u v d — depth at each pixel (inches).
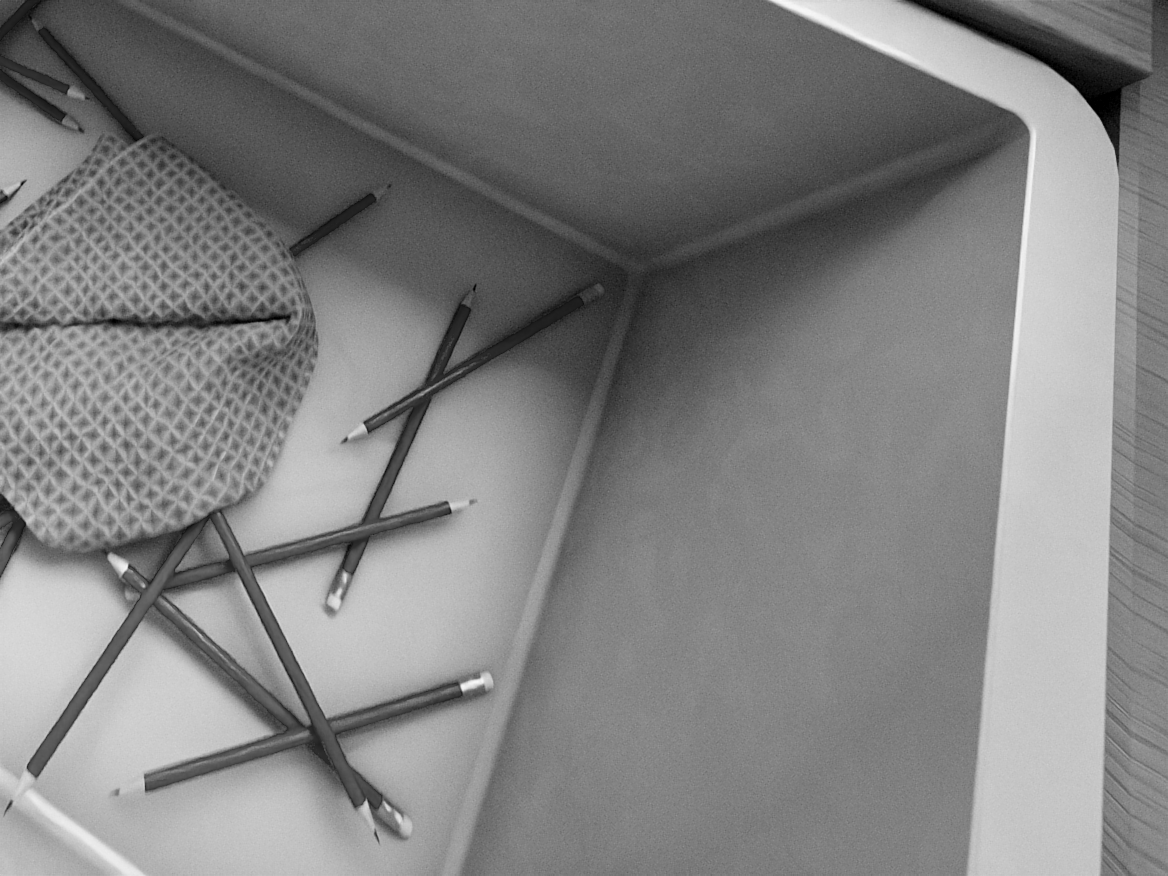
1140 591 7.40
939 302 9.57
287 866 12.99
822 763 8.07
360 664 14.25
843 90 10.72
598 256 17.87
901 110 10.49
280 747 13.10
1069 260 8.81
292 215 17.83
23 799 13.10
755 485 10.99
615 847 10.12
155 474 14.17
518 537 15.30
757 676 9.36
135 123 18.57
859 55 10.12
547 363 16.77
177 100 18.90
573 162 15.67
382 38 15.54
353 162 18.49
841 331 10.90
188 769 12.77
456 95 15.86
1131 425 8.08
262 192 18.03
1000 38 10.13
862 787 7.58
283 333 15.05
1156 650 7.20
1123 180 9.40
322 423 15.97
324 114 18.98
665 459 13.33
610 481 14.64
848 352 10.58
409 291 17.25
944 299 9.52
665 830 9.52
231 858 12.99
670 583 11.65
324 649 14.32
